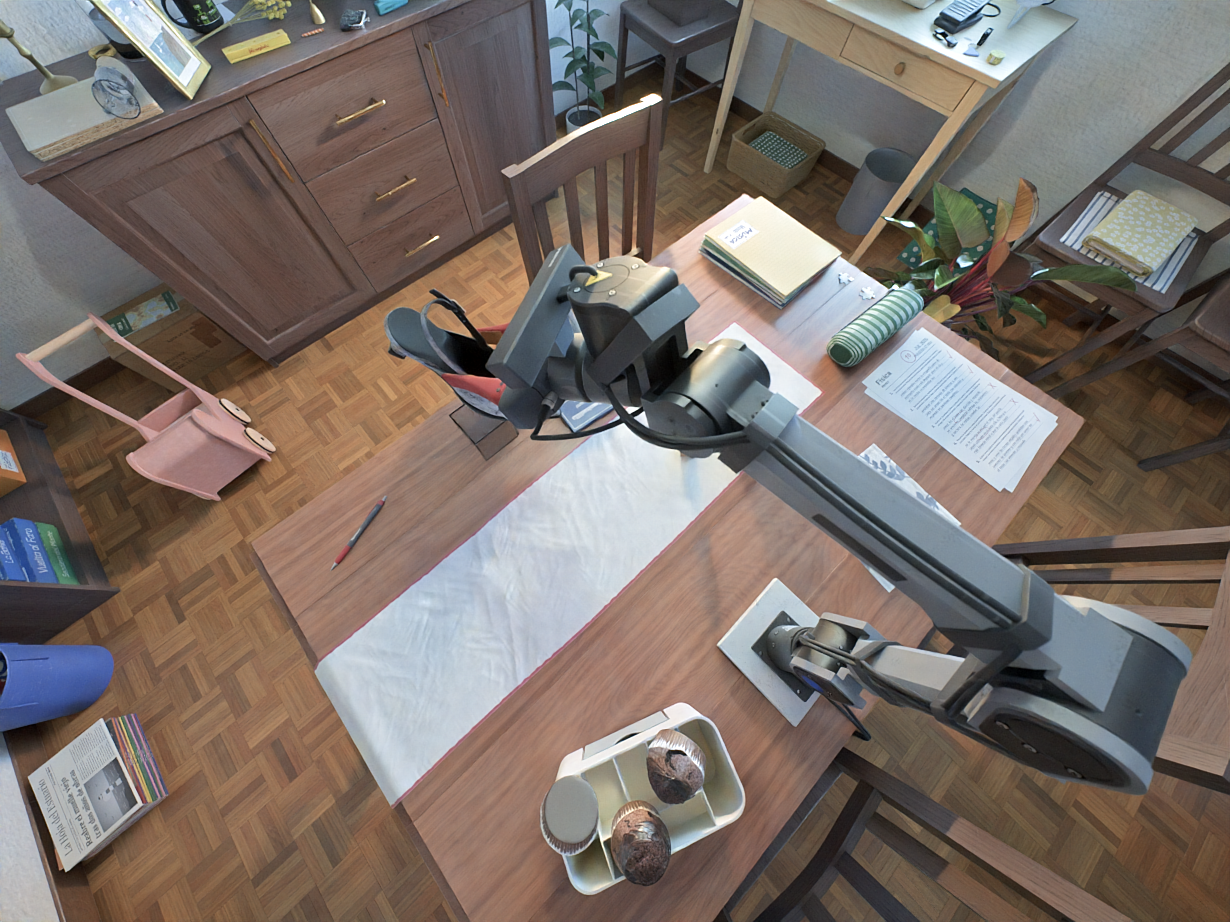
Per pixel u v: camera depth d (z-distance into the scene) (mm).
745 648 613
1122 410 1623
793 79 2031
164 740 1218
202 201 1177
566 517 699
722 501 710
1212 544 604
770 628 619
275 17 1172
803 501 260
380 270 1692
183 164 1103
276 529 693
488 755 574
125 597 1369
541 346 308
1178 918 1067
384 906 1080
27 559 1222
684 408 261
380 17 1183
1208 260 1444
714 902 516
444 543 684
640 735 519
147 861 1115
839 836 692
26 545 1243
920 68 1322
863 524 227
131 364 1489
